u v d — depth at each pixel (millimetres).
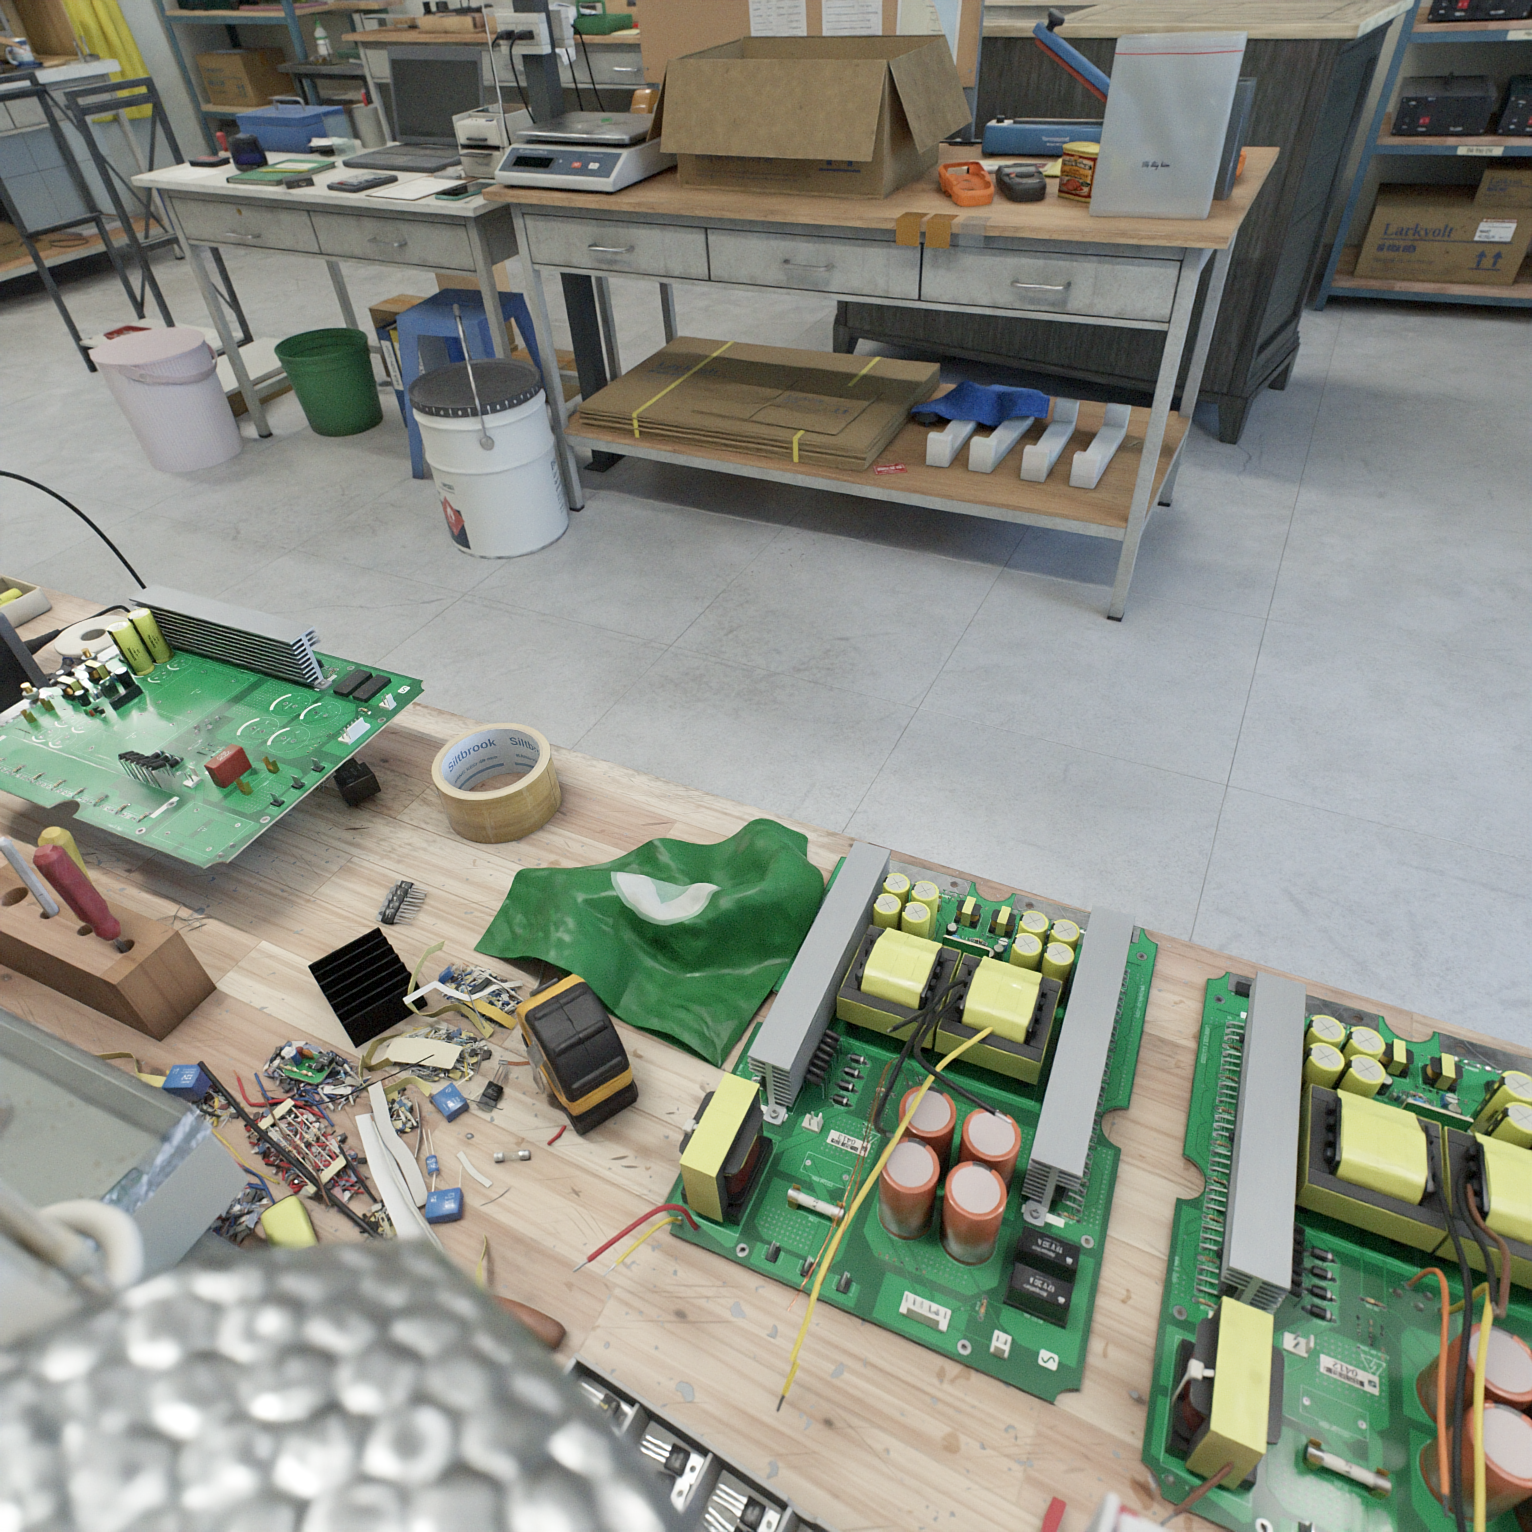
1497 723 1953
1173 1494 450
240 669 852
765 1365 499
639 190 2223
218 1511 98
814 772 1952
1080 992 591
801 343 3761
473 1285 133
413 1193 570
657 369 2797
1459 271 3498
